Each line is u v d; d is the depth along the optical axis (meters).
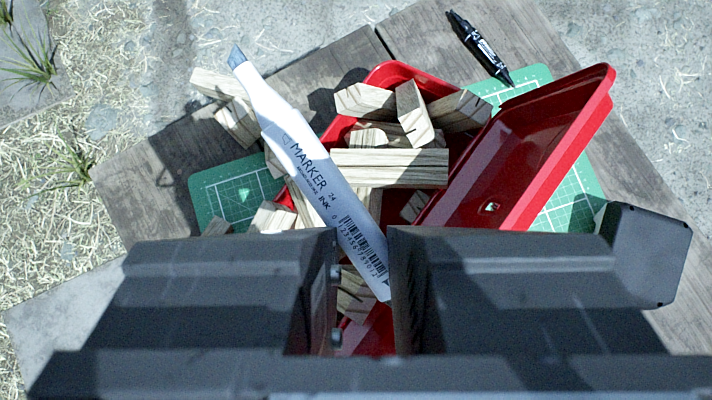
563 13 1.384
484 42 0.479
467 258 0.055
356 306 0.305
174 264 0.056
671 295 0.401
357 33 0.501
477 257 0.055
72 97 1.351
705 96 1.332
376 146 0.368
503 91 0.485
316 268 0.077
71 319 1.231
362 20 1.387
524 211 0.227
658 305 0.407
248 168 0.473
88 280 1.249
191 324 0.050
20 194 1.302
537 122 0.314
